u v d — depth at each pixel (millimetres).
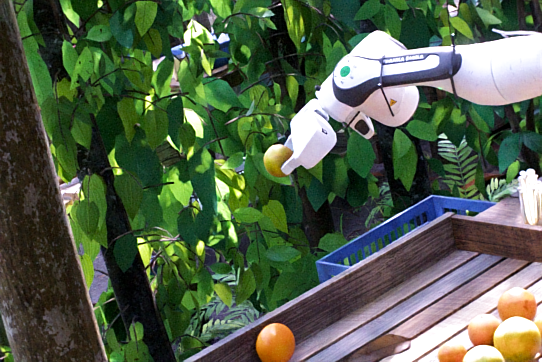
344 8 4161
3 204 1170
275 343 2603
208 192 3843
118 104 3665
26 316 1202
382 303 2825
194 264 4157
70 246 1212
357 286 2823
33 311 1199
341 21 4105
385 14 4201
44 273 1192
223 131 4381
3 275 1195
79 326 1219
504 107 4296
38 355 1213
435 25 4496
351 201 4573
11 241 1180
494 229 2902
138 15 3592
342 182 4386
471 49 2451
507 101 2442
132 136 3730
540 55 2366
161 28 3790
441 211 3823
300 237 4112
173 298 3885
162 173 3924
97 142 3743
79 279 1221
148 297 3874
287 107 4246
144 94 3842
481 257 2938
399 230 4179
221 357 2607
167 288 4000
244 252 5592
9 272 1190
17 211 1173
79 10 3781
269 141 4265
